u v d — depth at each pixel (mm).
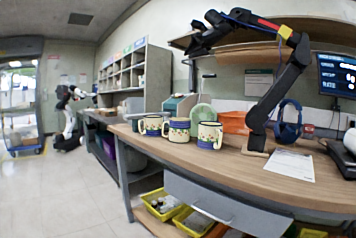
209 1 942
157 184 1513
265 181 230
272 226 194
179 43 976
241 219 258
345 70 250
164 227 722
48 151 2026
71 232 631
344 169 131
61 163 1705
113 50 2499
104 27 2677
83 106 3628
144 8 1656
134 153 1410
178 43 977
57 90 2078
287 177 225
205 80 1127
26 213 576
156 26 1499
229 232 608
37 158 1658
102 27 2658
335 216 80
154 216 826
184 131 496
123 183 822
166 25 1375
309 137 470
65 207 885
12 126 1449
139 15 1760
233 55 724
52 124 3014
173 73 1382
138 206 922
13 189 756
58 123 3142
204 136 430
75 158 1961
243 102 872
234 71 932
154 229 700
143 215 828
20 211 549
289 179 215
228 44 897
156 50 1209
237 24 372
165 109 815
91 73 3636
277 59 559
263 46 576
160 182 1558
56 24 1934
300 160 286
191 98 817
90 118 1786
